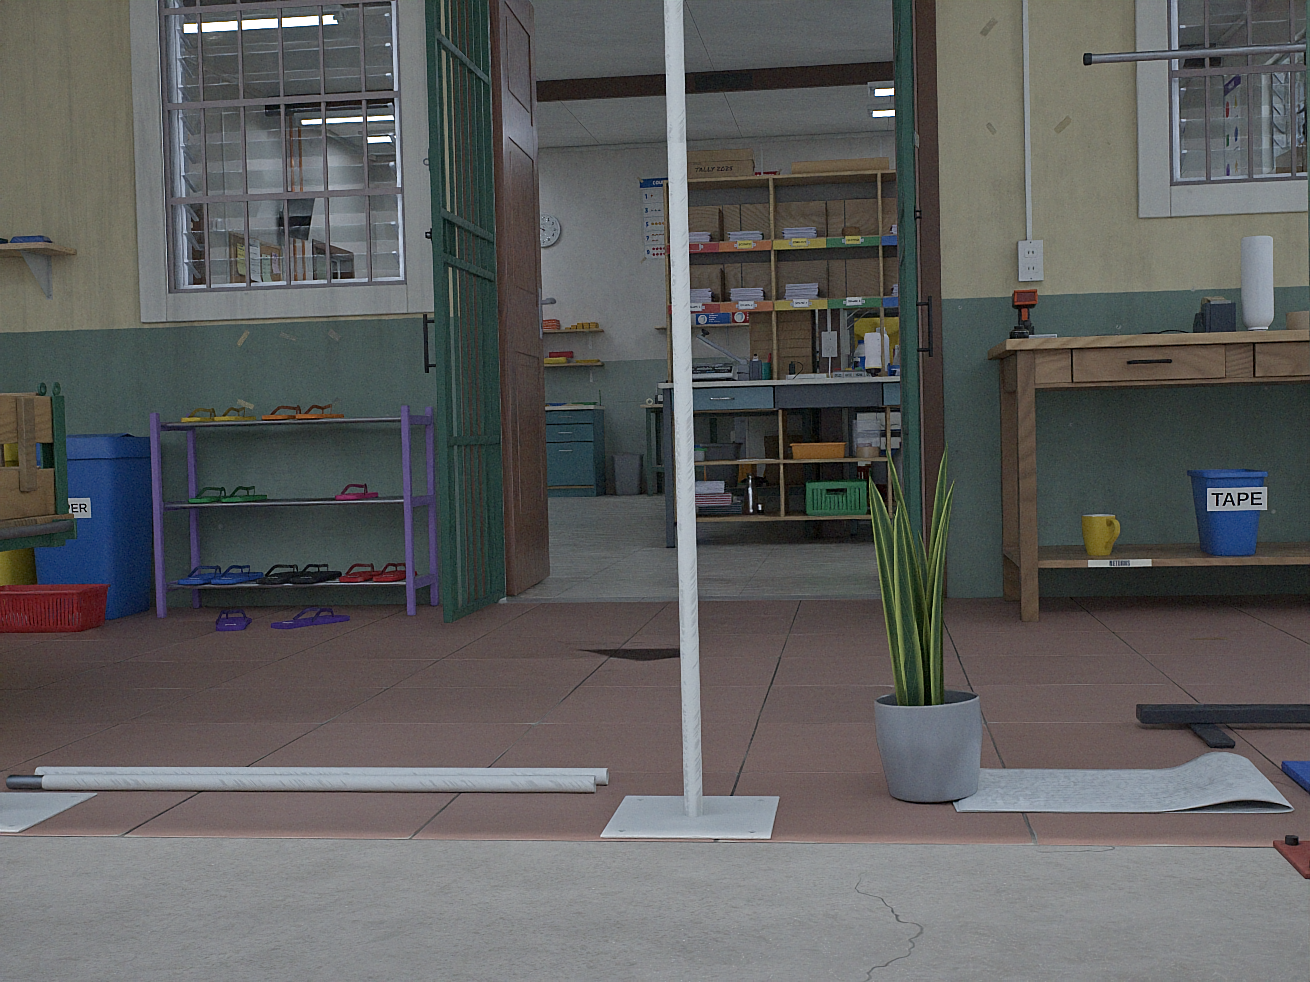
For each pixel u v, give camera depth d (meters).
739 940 1.593
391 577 4.621
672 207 2.068
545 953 1.568
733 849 1.940
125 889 1.833
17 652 3.991
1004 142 4.627
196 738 2.762
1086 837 1.953
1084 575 4.642
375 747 2.640
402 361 4.889
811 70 10.640
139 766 2.534
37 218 5.029
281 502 4.663
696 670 2.088
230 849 2.001
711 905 1.713
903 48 4.010
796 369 7.499
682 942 1.591
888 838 1.973
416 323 4.879
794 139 13.138
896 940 1.581
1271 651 3.461
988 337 4.653
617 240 13.397
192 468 4.928
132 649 3.992
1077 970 1.481
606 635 4.028
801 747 2.550
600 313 13.439
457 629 4.234
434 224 4.187
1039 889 1.741
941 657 2.201
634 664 3.511
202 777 2.335
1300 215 4.526
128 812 2.218
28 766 2.556
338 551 4.939
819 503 6.951
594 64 10.447
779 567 5.880
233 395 4.965
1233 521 4.062
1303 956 1.503
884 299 7.123
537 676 3.372
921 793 2.138
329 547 4.942
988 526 4.673
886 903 1.704
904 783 2.149
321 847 2.000
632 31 9.614
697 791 2.091
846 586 5.114
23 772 2.510
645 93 10.792
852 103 11.919
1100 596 4.632
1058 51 4.598
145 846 2.027
